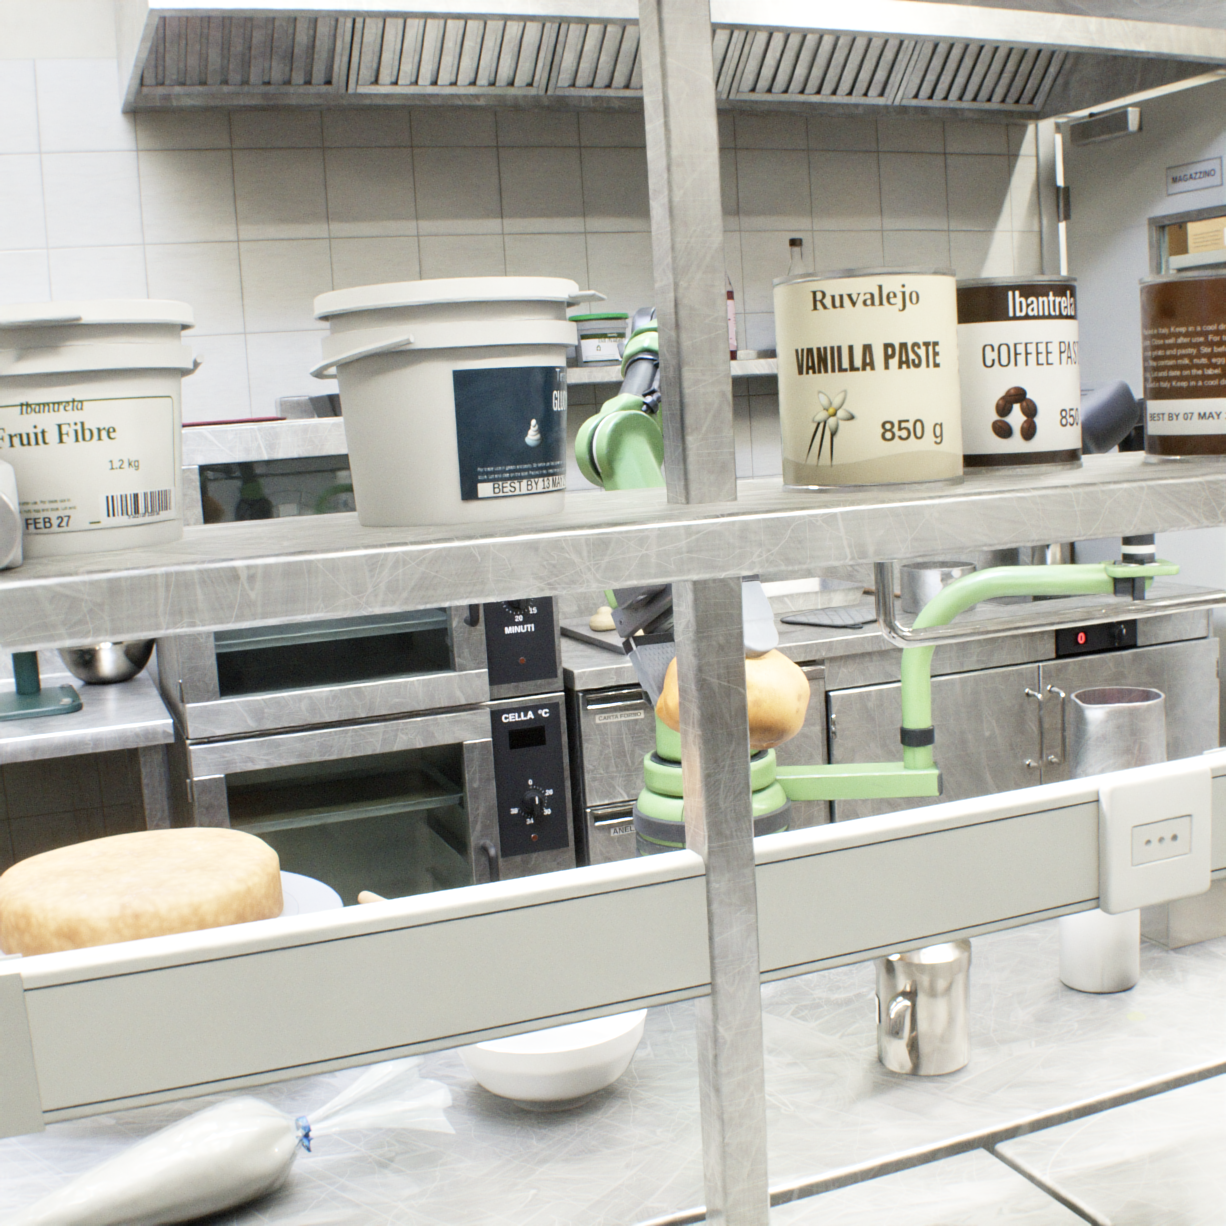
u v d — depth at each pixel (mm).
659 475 1075
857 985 1242
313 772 3146
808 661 3117
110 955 706
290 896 1211
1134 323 3789
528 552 671
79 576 604
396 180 3336
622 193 3534
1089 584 1293
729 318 3507
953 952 1058
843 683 3119
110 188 3114
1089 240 3904
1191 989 1179
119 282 3143
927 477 806
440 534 683
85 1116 707
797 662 3164
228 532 792
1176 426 927
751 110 3561
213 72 3056
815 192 3718
